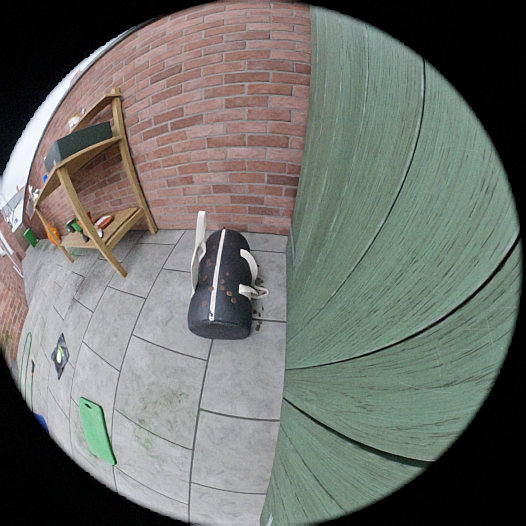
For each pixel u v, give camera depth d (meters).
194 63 0.220
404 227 0.086
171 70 0.224
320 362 0.220
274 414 0.393
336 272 0.226
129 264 0.877
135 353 0.506
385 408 0.055
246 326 0.491
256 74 0.308
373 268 0.132
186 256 0.930
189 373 0.493
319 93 0.203
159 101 0.375
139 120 0.439
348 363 0.141
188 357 0.541
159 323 0.630
